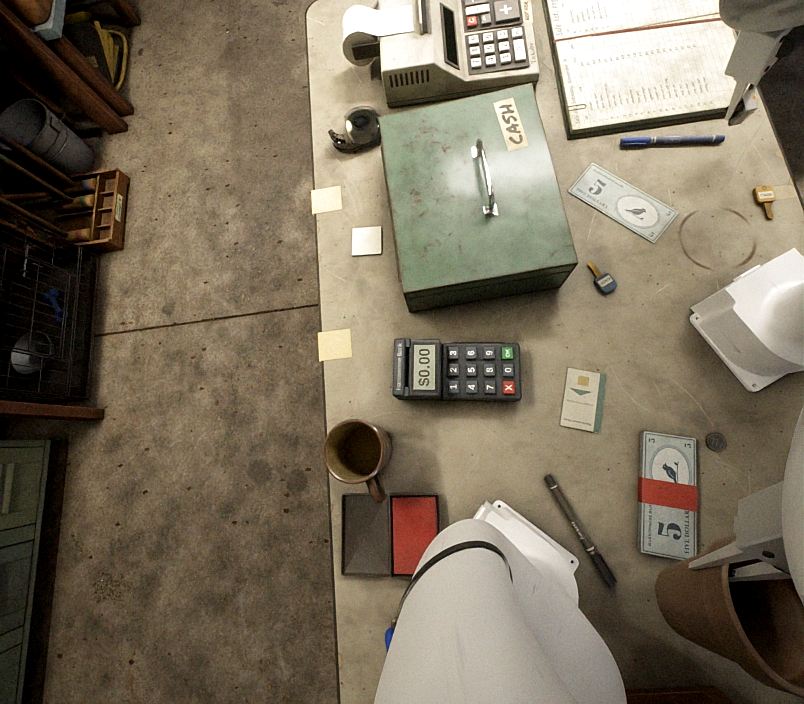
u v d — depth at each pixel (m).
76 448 1.465
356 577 0.550
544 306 0.599
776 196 0.588
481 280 0.530
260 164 1.639
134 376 1.499
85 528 1.391
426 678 0.129
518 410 0.570
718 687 0.469
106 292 1.602
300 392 1.395
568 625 0.275
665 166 0.622
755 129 0.616
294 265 1.511
